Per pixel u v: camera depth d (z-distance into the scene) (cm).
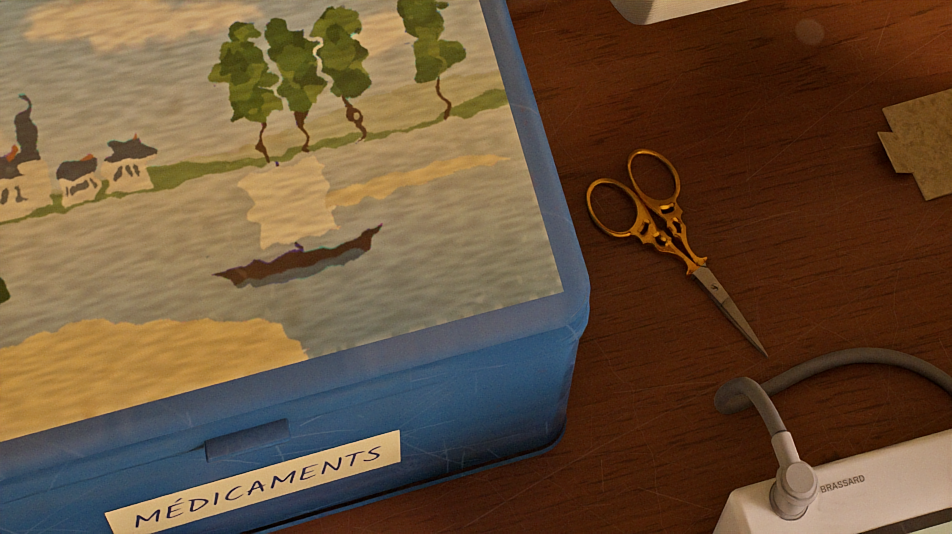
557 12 66.8
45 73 51.4
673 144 63.5
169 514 50.4
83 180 49.3
